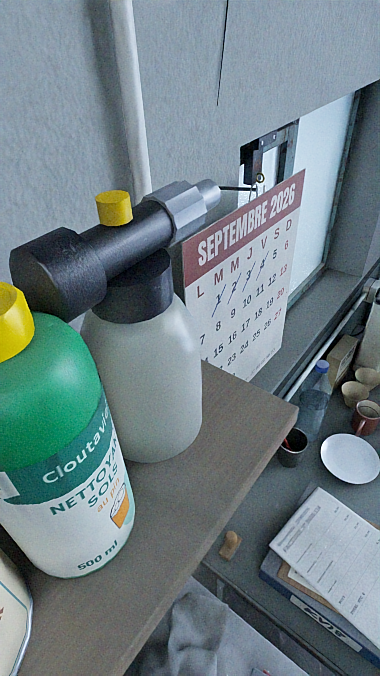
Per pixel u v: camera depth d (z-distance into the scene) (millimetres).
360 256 1274
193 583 830
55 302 176
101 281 188
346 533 919
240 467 291
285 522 1004
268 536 980
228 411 330
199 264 390
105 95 293
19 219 276
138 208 219
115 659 210
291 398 1158
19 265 175
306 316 1170
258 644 747
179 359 240
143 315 223
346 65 604
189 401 269
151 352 230
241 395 343
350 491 1057
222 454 300
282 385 1018
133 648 215
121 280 213
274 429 315
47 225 295
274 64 451
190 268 380
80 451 171
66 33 254
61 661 210
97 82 284
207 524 261
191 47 342
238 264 452
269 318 591
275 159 791
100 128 300
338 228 1269
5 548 255
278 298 588
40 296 176
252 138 472
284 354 1052
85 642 216
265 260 503
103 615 225
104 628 220
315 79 542
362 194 1167
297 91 515
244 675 714
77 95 275
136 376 232
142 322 229
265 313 571
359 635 779
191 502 273
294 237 546
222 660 731
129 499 242
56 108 267
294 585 847
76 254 179
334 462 1116
